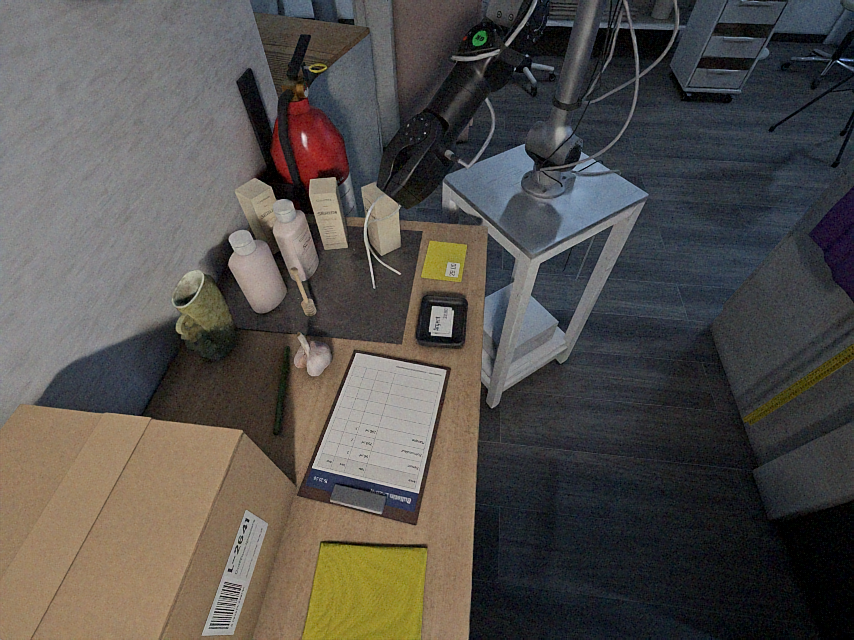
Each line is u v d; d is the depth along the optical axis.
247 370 0.652
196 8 0.654
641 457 1.355
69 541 0.331
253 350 0.674
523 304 0.992
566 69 0.778
